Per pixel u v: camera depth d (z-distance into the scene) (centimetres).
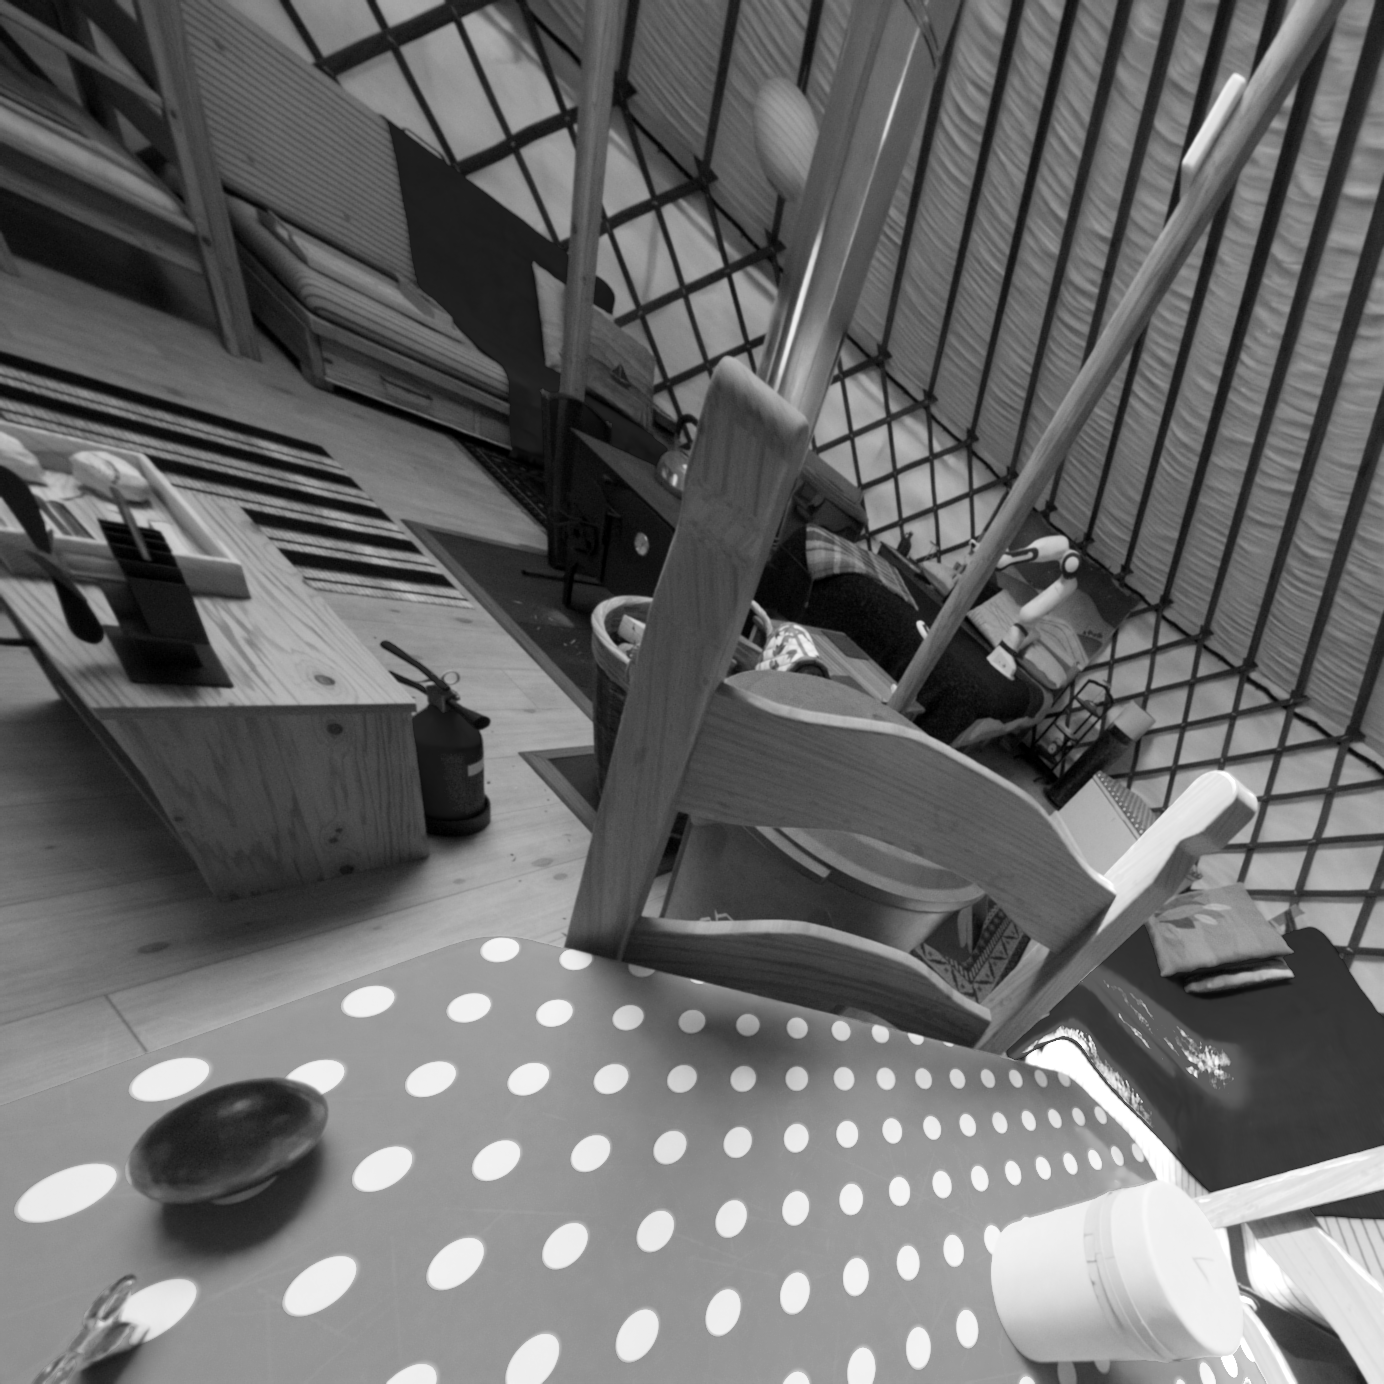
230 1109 16.5
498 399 206.4
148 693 53.5
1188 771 328.8
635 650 90.1
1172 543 293.2
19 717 73.2
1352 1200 96.8
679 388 322.1
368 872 85.8
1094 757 341.9
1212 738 319.5
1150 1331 23.4
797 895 64.3
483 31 211.7
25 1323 14.3
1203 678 320.8
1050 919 41.9
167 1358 15.1
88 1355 13.9
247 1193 17.9
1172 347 211.2
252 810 67.0
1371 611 208.4
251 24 152.3
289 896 77.5
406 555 143.3
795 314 119.7
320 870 79.7
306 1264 17.6
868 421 350.6
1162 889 38.9
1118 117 166.5
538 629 155.2
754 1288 24.4
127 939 65.0
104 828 70.6
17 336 116.9
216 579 64.2
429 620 132.6
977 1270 31.5
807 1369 23.6
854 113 100.6
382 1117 21.0
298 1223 18.1
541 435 221.9
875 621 231.4
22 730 72.4
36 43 166.4
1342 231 145.9
